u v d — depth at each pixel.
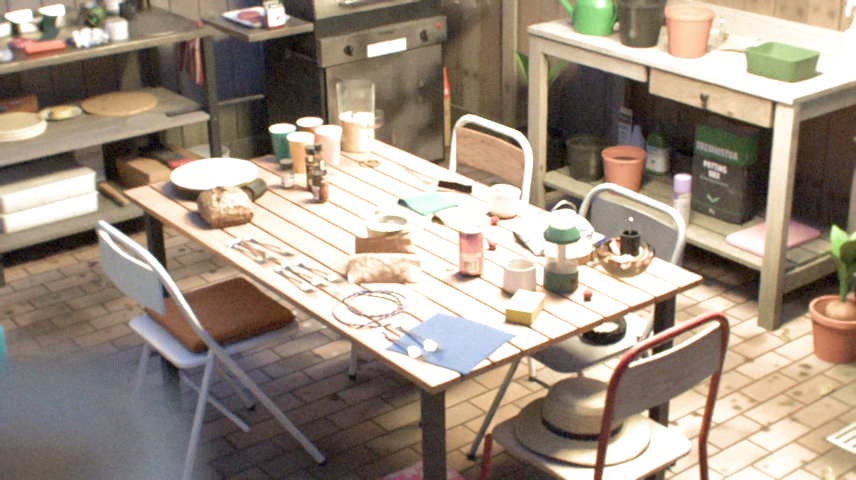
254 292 3.665
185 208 3.642
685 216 4.763
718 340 2.825
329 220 3.530
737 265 5.002
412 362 2.769
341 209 3.603
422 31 5.550
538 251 3.279
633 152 5.164
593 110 5.733
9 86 5.294
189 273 4.994
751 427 3.897
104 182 5.492
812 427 3.893
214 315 3.525
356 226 3.486
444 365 2.752
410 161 3.969
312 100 5.420
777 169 4.270
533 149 5.253
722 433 3.868
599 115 5.711
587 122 5.785
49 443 0.207
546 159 5.747
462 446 3.818
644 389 2.686
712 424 3.916
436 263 3.252
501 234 3.422
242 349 3.458
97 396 0.223
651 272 3.185
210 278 4.948
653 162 5.295
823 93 4.233
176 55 5.732
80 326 4.581
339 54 5.319
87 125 5.126
